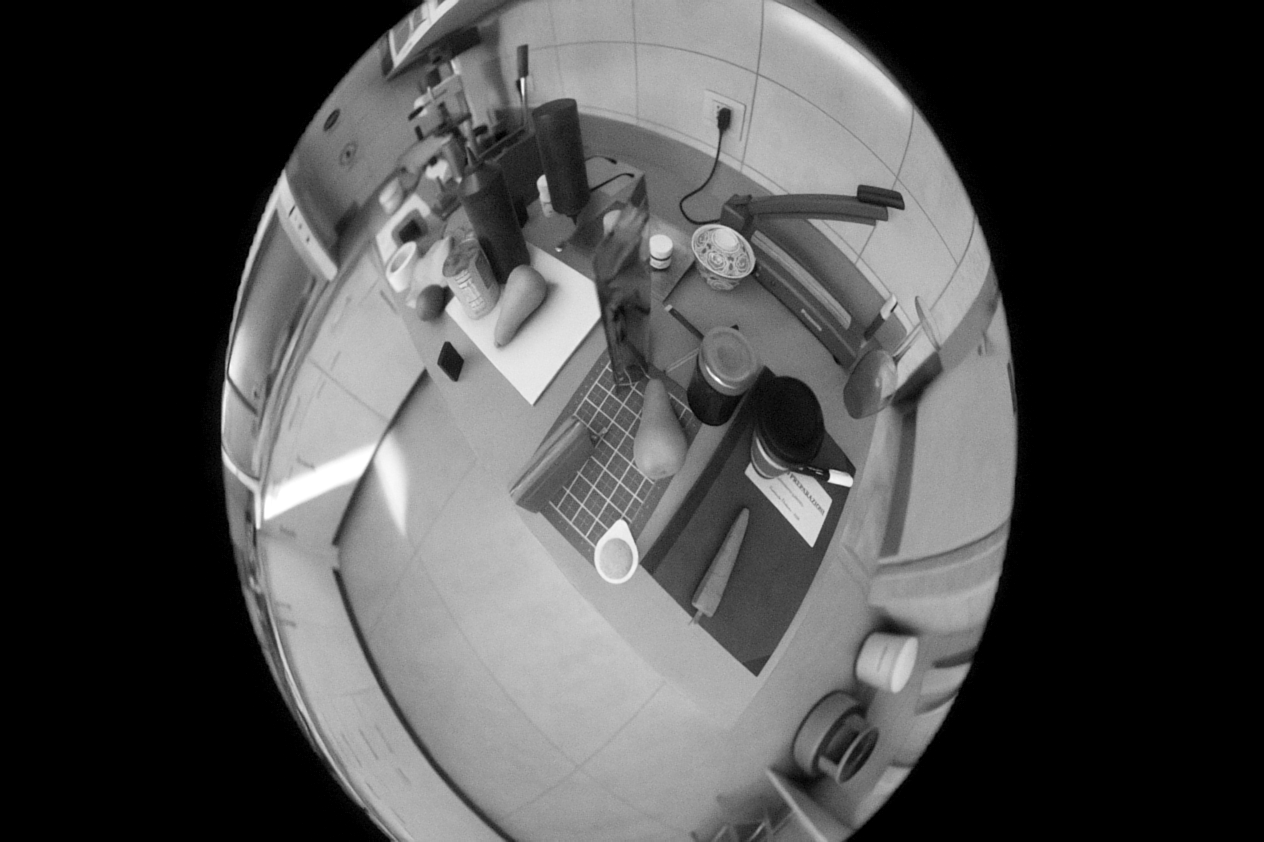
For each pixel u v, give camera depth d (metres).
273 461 0.561
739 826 0.689
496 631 1.138
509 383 0.444
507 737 0.972
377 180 0.891
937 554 0.609
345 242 0.778
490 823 0.728
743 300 0.463
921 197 0.154
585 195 0.461
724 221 0.439
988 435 0.299
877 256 0.334
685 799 0.826
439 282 0.509
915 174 0.136
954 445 0.619
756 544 0.336
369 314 0.941
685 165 0.543
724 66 0.292
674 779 0.878
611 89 0.492
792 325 0.446
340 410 0.988
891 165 0.180
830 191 0.340
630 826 0.779
